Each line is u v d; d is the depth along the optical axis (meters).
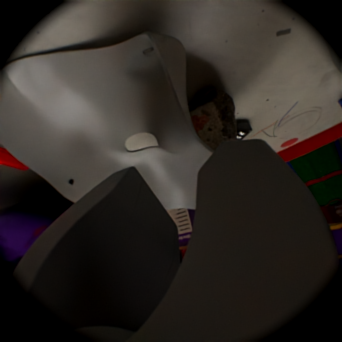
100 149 0.137
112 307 0.058
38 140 0.118
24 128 0.108
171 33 0.092
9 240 0.162
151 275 0.082
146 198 0.092
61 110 0.113
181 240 2.284
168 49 0.068
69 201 0.241
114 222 0.067
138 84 0.093
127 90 0.099
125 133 0.124
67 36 0.079
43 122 0.113
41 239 0.053
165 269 0.092
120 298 0.063
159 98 0.093
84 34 0.081
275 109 0.185
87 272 0.054
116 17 0.078
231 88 0.143
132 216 0.075
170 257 0.096
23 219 0.185
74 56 0.086
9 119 0.099
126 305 0.065
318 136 0.377
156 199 0.103
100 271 0.059
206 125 0.117
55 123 0.117
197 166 0.126
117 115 0.117
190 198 0.152
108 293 0.059
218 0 0.078
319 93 0.170
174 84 0.073
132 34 0.088
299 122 0.226
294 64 0.127
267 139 0.258
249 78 0.136
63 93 0.104
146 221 0.084
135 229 0.076
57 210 0.211
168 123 0.096
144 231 0.080
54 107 0.109
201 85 0.134
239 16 0.088
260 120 0.202
